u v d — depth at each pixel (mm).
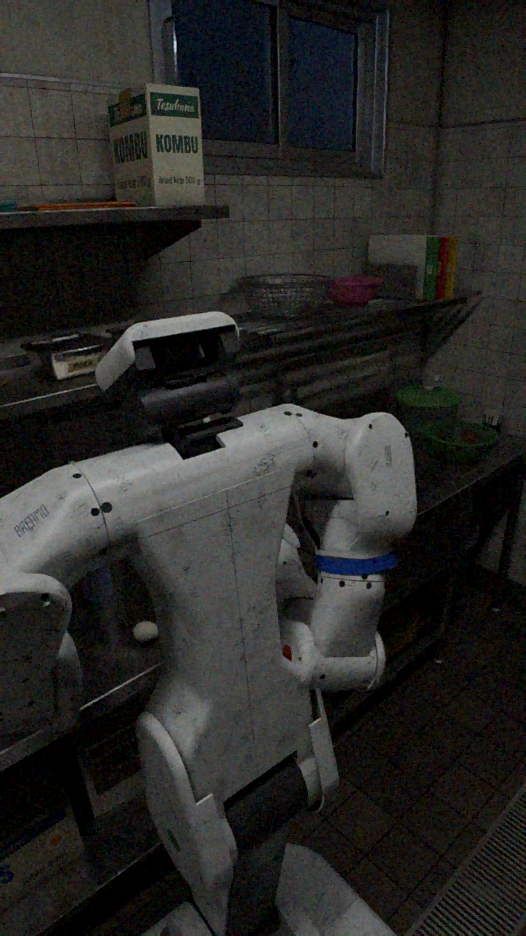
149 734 638
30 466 1464
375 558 699
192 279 1623
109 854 1338
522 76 1875
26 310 1342
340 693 2094
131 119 1207
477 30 1932
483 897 1423
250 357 1855
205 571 579
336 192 1892
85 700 1056
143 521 524
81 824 1409
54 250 1344
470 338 2321
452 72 2045
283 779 721
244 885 788
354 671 730
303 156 1842
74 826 1292
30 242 1302
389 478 685
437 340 2438
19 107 1198
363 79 1911
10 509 503
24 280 1319
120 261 1463
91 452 1569
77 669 745
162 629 659
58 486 500
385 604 1706
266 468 605
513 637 2335
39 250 1321
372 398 2310
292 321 1592
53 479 508
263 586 634
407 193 2134
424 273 1873
